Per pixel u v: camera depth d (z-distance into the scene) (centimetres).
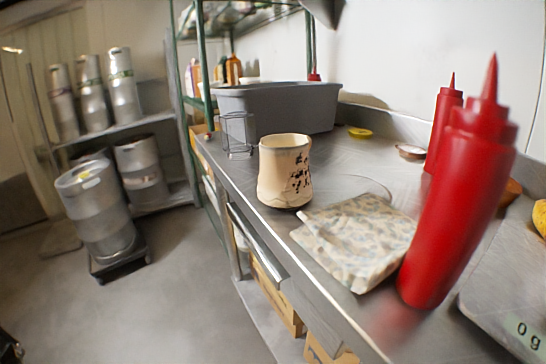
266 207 33.1
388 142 58.1
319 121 63.8
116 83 134.4
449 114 32.5
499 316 11.7
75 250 146.7
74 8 116.0
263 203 34.1
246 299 94.2
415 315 15.9
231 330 98.7
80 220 103.1
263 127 56.3
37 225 175.5
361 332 15.6
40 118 107.6
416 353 12.9
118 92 137.8
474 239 11.6
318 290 20.5
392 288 19.0
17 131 131.4
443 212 12.7
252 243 35.0
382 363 13.3
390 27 50.6
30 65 89.8
